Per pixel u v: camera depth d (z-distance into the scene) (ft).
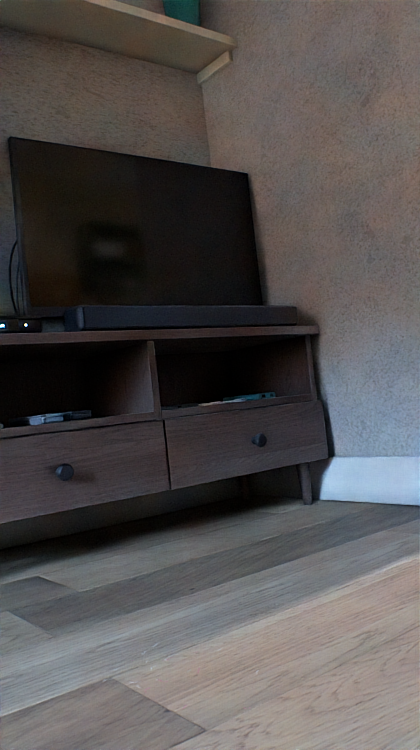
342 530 4.627
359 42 5.388
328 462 5.929
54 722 2.139
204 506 6.413
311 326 5.784
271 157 6.320
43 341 4.268
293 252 6.174
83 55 6.238
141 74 6.630
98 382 5.508
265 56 6.286
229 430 5.163
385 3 5.152
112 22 5.912
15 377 5.354
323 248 5.873
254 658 2.516
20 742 2.020
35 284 4.951
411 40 4.992
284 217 6.237
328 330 5.892
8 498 4.062
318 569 3.681
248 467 5.242
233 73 6.675
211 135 7.027
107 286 5.324
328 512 5.368
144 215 5.607
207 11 6.939
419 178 5.036
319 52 5.742
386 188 5.287
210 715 2.085
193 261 5.875
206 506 6.399
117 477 4.533
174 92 6.865
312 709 2.043
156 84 6.732
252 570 3.828
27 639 3.011
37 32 5.924
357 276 5.589
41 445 4.226
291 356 6.019
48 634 3.054
